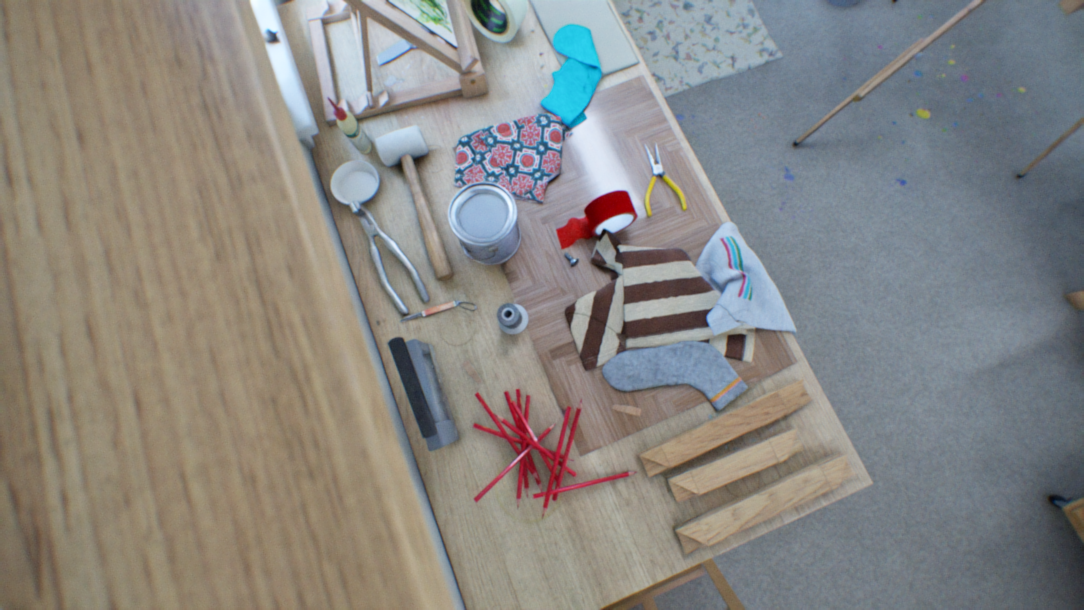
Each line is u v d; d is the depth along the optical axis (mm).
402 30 626
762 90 1787
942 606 1396
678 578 1275
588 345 676
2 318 129
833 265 1631
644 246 714
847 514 1457
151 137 141
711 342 675
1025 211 1659
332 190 724
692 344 667
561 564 623
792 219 1671
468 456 656
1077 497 1453
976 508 1453
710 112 1771
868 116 1753
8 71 147
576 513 636
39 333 128
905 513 1454
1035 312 1581
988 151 1712
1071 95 1754
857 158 1717
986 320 1578
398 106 769
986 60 1794
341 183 745
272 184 136
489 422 665
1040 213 1656
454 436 634
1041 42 1806
